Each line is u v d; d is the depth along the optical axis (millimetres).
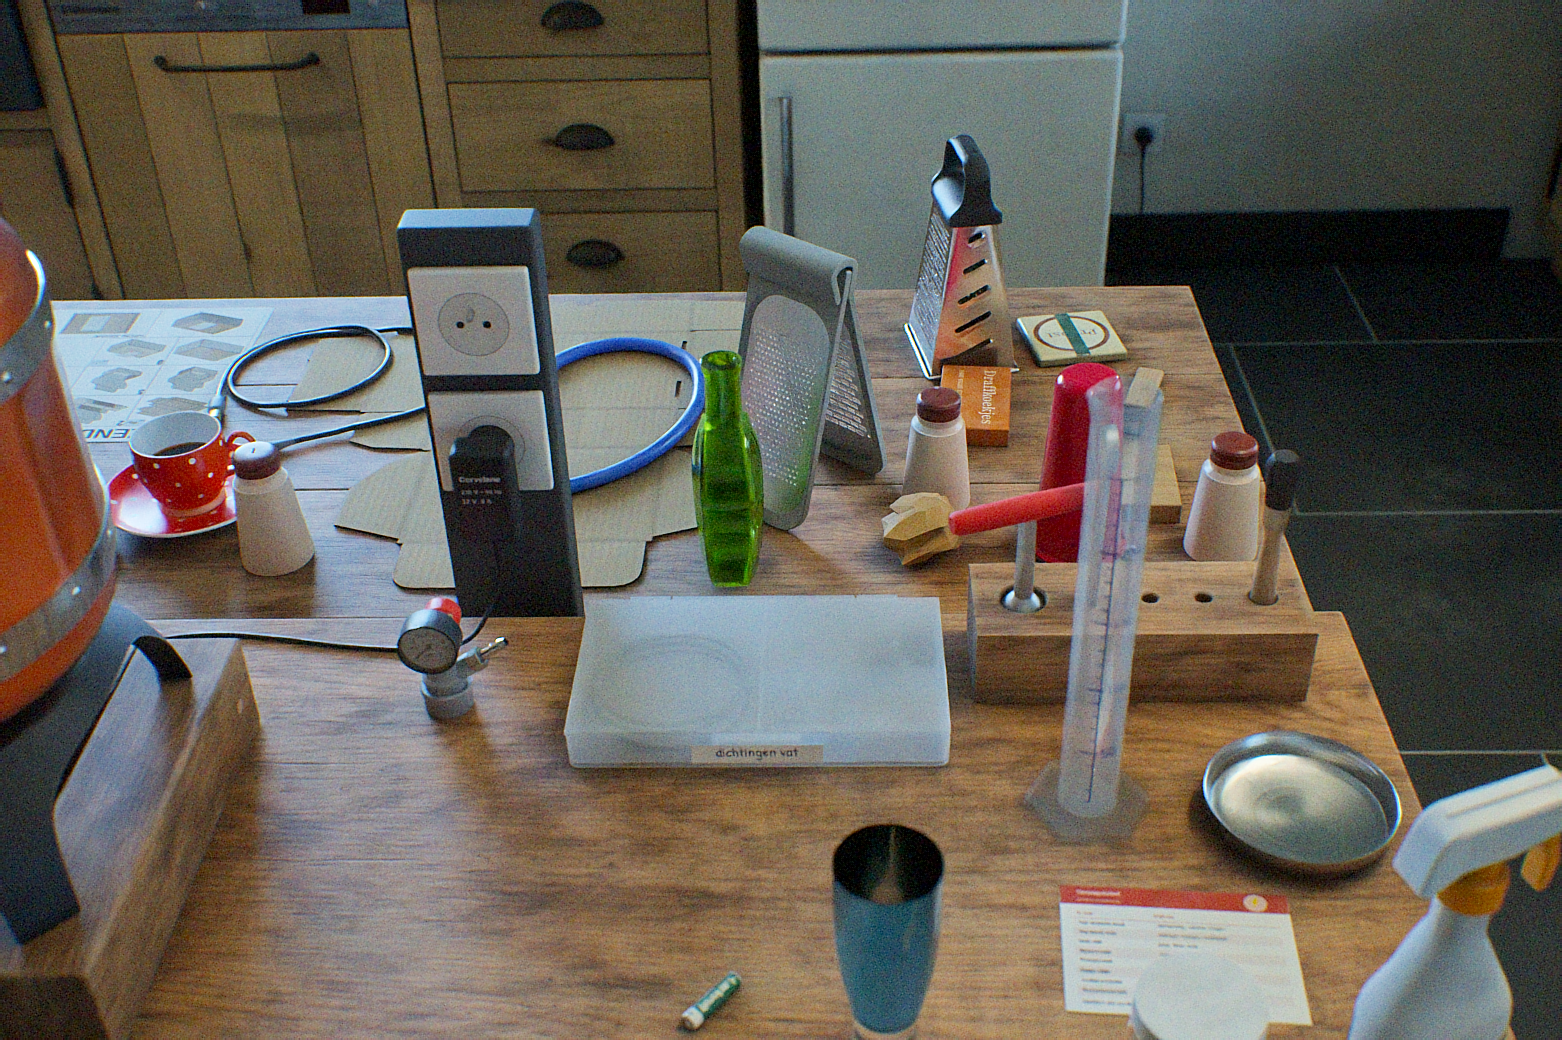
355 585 1470
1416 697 2525
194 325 1874
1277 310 3530
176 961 1052
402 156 2983
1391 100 3503
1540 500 2937
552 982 1030
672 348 1769
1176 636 1192
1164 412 1669
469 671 1218
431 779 1180
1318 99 3505
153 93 2928
